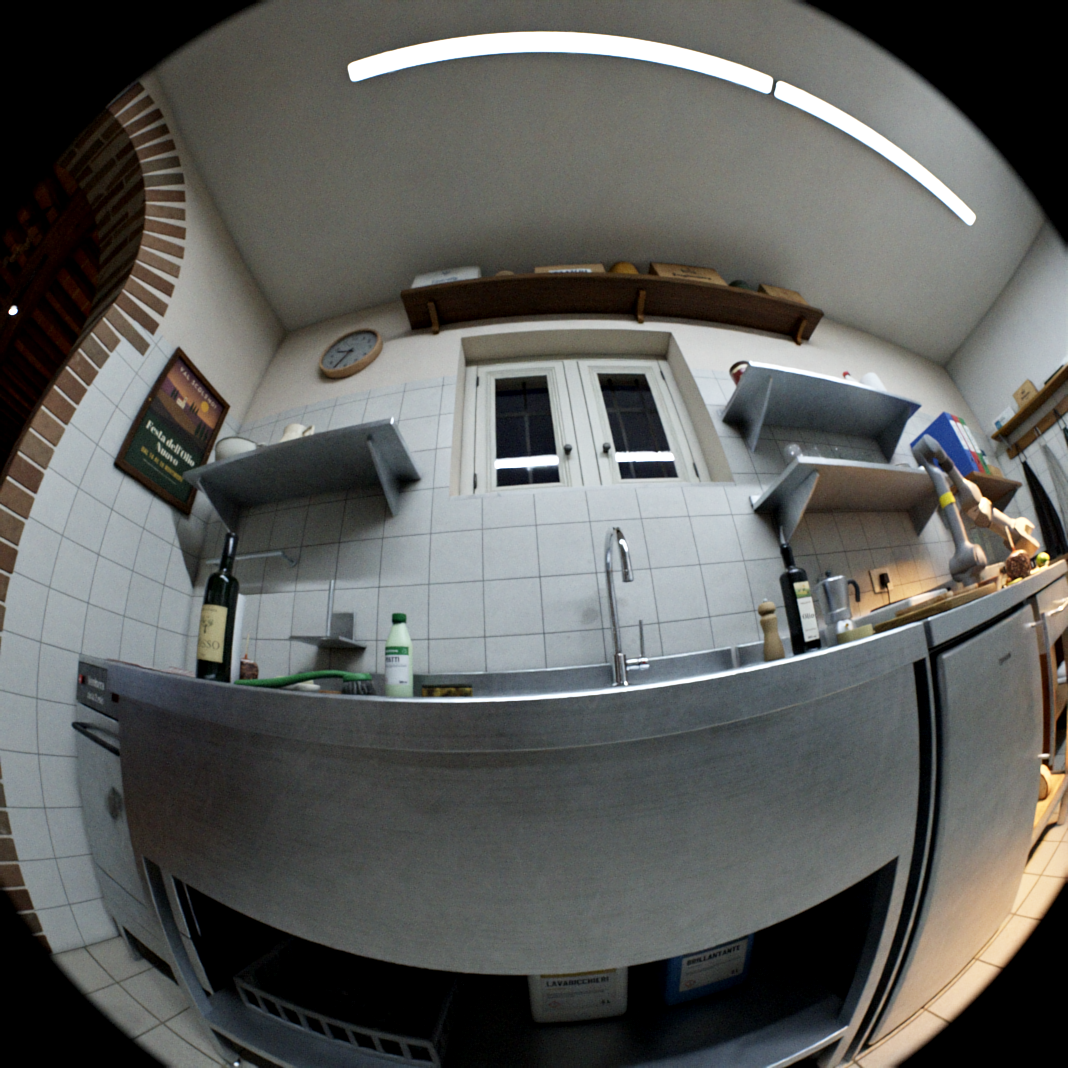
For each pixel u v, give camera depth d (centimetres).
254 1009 18.2
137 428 70.0
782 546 75.4
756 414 103.7
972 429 122.1
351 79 39.7
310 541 105.7
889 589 90.8
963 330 105.4
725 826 25.6
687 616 93.6
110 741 37.1
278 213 87.7
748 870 23.5
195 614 98.5
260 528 108.6
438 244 125.1
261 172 65.4
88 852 26.2
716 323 137.6
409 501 108.5
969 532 96.8
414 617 96.4
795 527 92.6
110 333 48.6
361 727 29.7
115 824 30.2
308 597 99.3
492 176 95.6
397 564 101.8
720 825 25.7
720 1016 24.5
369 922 22.8
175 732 29.2
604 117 68.8
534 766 28.9
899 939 14.7
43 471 35.9
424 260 132.1
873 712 27.5
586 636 93.1
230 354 113.1
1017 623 27.3
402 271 135.7
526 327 135.9
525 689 87.9
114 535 65.3
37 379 92.0
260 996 20.5
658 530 102.2
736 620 92.4
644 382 164.7
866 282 113.4
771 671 29.8
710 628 92.1
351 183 86.5
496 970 21.0
